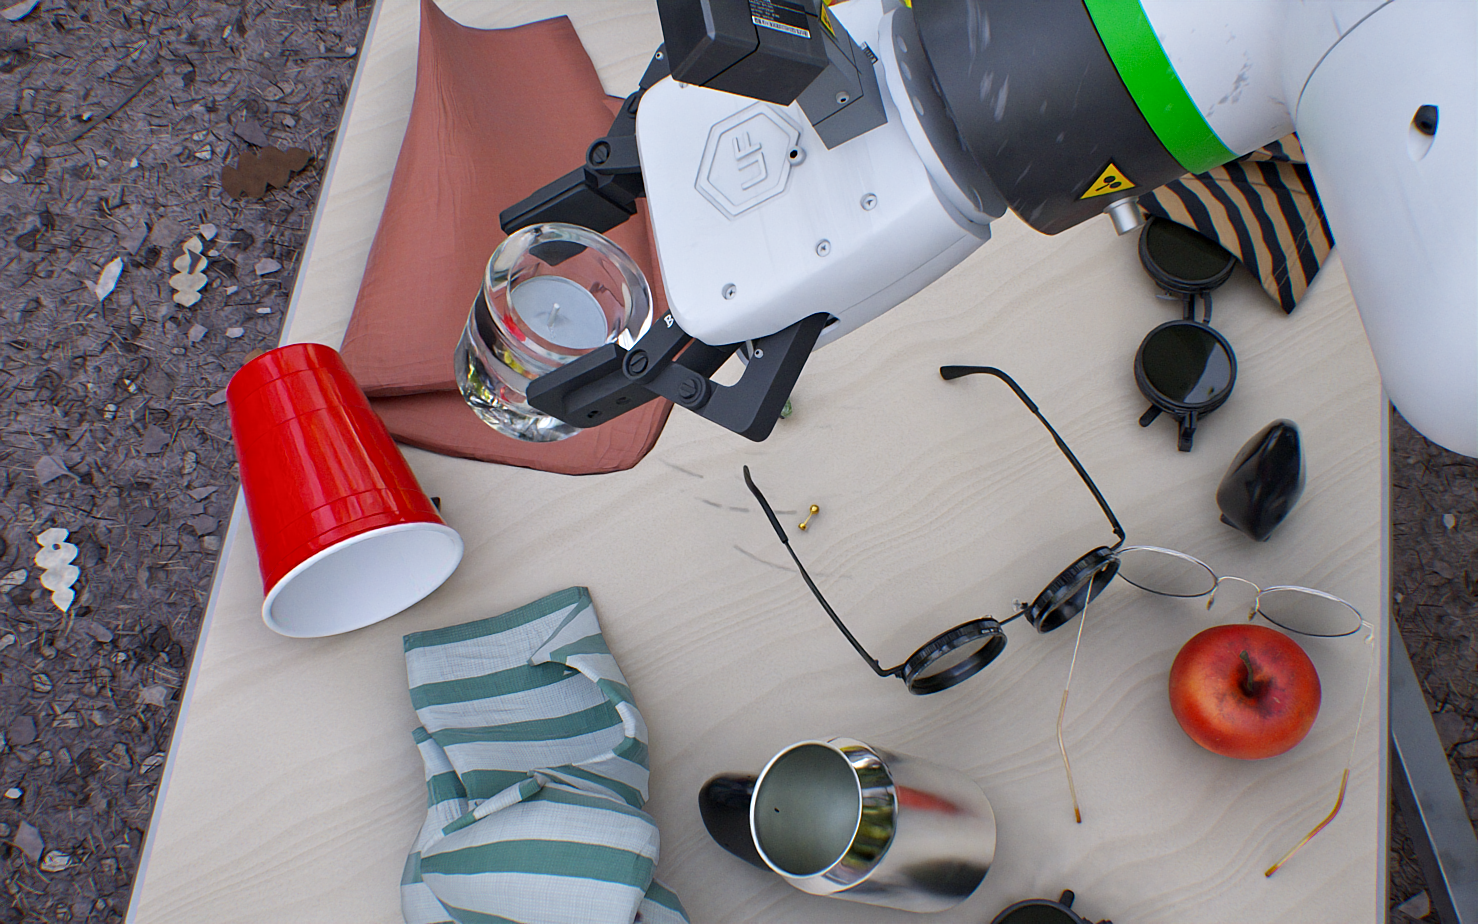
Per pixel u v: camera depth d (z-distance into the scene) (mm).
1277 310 1074
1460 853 1519
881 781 840
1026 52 602
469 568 1004
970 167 659
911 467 1031
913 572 1006
